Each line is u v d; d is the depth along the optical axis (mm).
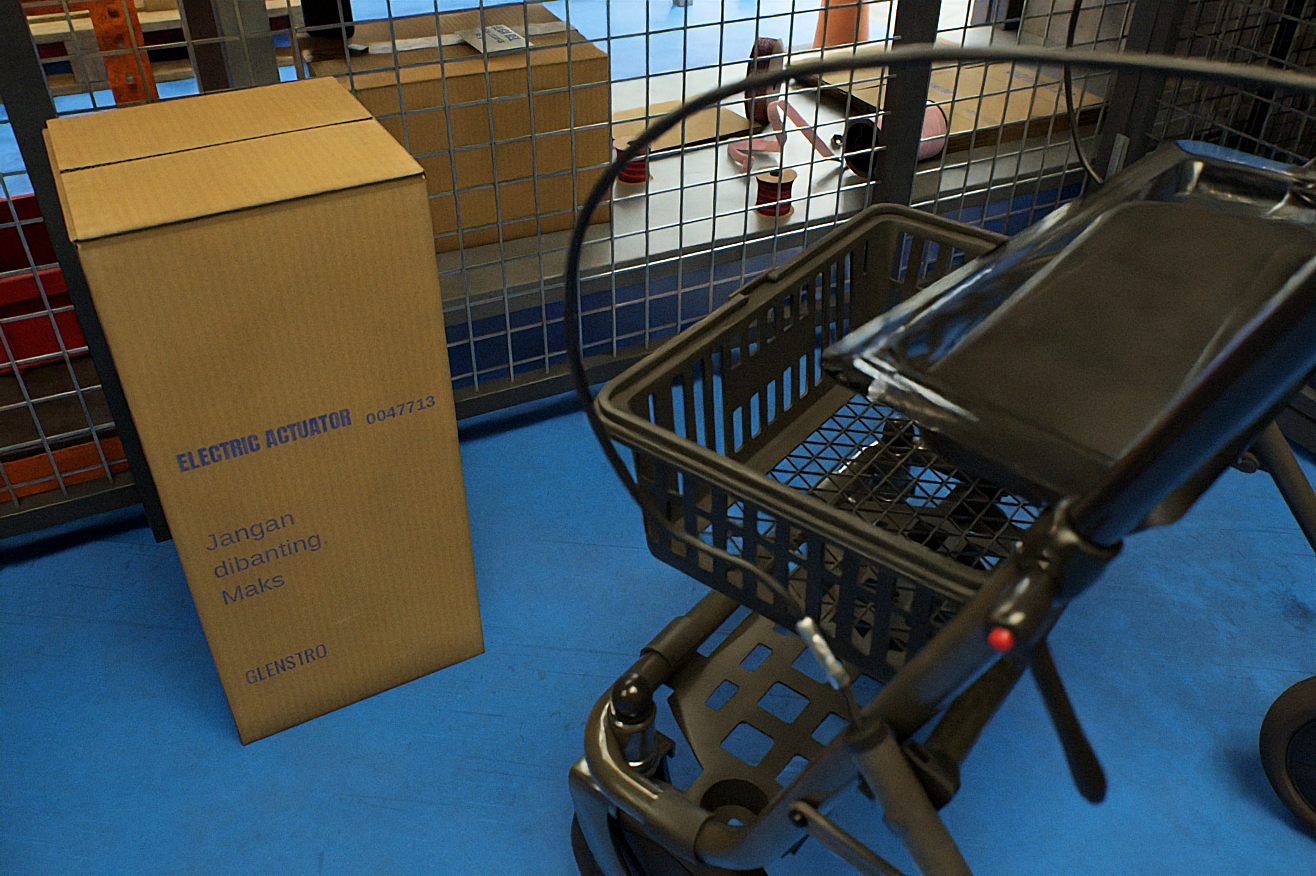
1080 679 1156
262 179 841
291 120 941
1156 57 305
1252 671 1166
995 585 453
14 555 1306
